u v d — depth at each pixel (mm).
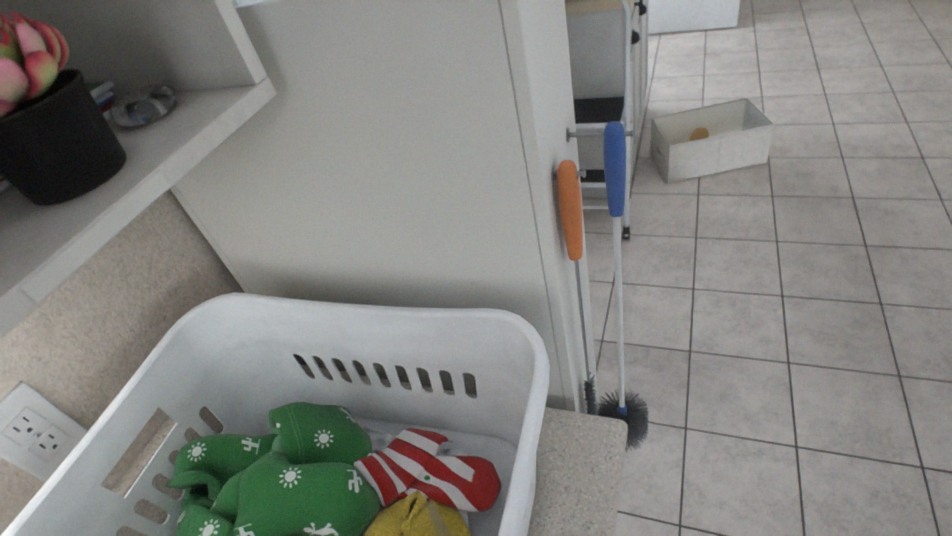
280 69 505
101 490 581
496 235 572
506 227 558
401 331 639
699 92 3026
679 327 1888
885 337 1685
